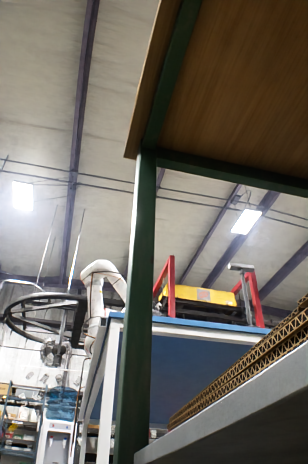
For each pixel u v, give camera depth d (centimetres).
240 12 62.8
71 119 565.0
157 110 74.8
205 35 66.2
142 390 49.7
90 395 223.2
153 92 75.4
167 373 193.1
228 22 64.3
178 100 76.7
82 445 269.6
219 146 85.8
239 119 80.1
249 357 28.0
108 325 147.8
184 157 84.8
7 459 673.0
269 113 78.8
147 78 73.0
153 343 161.7
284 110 78.1
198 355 172.2
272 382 17.9
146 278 60.9
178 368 186.8
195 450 29.0
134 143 85.4
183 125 81.4
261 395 18.7
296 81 72.8
